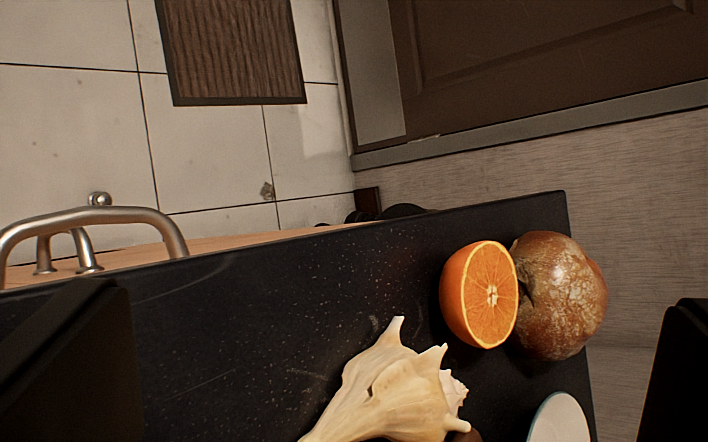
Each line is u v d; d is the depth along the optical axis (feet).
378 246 1.177
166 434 0.835
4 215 3.305
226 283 0.923
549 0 3.867
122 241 3.766
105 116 3.753
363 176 5.230
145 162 3.918
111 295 0.280
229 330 0.920
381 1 4.855
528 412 1.531
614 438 2.527
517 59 4.091
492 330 1.254
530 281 1.395
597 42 3.685
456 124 4.488
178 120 4.113
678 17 3.360
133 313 0.815
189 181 4.136
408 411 0.994
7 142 3.344
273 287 0.987
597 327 1.430
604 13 3.634
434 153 4.616
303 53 4.989
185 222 4.090
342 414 1.007
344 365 1.086
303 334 1.024
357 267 1.130
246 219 4.449
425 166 4.734
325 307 1.065
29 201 3.401
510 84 4.134
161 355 0.839
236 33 4.497
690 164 3.393
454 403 1.072
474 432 1.270
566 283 1.373
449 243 1.346
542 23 3.918
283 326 0.995
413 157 4.767
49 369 0.225
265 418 0.955
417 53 4.686
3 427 0.197
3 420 0.197
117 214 1.133
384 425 1.012
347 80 5.237
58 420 0.233
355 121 5.224
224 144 4.364
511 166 4.197
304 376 1.018
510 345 1.468
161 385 0.835
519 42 4.049
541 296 1.380
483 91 4.291
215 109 4.333
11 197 3.337
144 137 3.927
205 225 4.198
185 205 4.100
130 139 3.857
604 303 1.422
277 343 0.983
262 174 4.587
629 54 3.560
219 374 0.902
